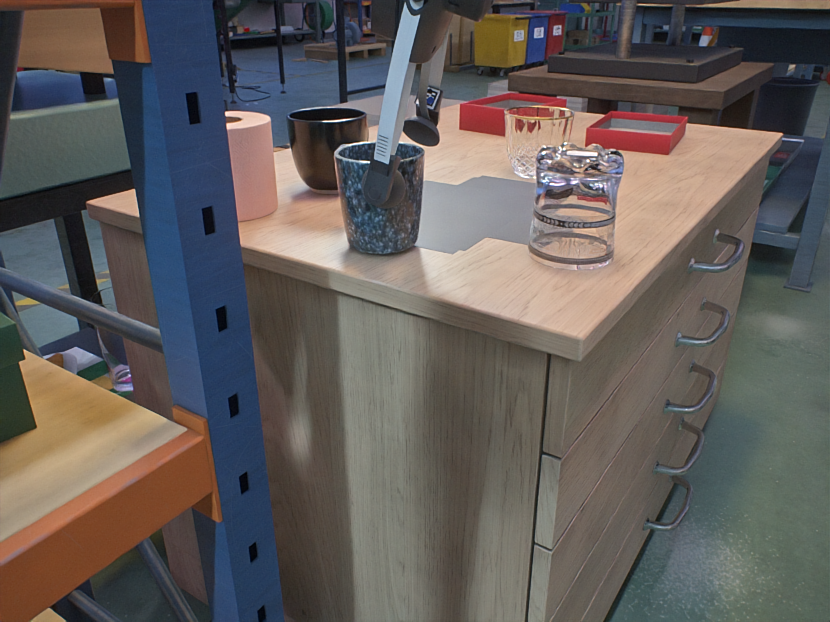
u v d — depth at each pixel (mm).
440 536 700
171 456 501
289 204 815
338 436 734
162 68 419
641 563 1130
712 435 1447
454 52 7030
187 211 459
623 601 1061
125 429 527
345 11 11026
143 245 808
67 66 928
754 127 3495
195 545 1003
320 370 712
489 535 660
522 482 614
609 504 782
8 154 883
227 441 542
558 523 622
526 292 589
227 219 489
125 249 832
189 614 723
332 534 803
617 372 673
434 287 598
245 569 597
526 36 6708
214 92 455
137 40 407
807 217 2046
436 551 712
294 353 726
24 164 902
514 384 580
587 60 1569
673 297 811
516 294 586
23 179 905
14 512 445
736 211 1048
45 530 432
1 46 528
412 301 594
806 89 3335
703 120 1441
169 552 1059
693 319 957
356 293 628
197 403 519
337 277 634
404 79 554
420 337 620
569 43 8036
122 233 824
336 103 5232
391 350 646
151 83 420
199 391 512
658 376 846
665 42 10261
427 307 587
